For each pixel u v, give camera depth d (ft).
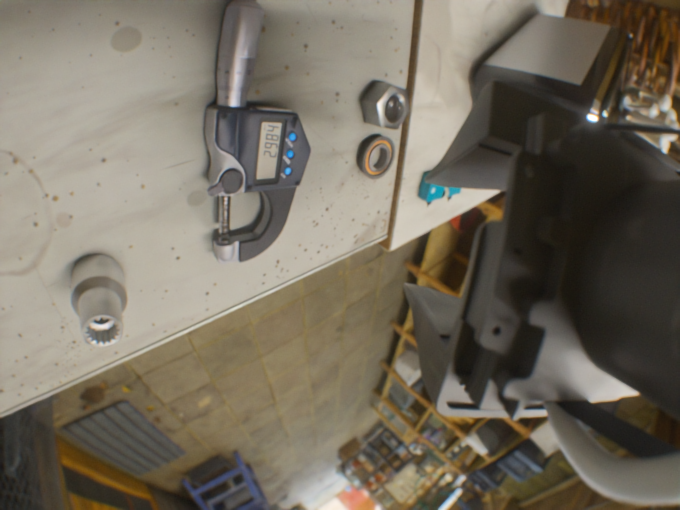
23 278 0.316
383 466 23.977
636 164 0.182
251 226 0.599
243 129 0.420
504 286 0.212
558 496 7.053
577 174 0.185
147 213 0.439
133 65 0.310
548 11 0.905
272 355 6.293
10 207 0.266
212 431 6.318
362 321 8.242
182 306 0.576
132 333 0.517
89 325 0.317
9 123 0.220
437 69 0.677
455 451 9.382
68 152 0.304
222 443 6.921
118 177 0.377
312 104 0.542
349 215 0.782
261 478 10.550
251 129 0.428
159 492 5.808
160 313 0.546
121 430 4.215
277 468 10.973
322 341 7.375
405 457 23.328
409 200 0.895
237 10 0.318
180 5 0.301
